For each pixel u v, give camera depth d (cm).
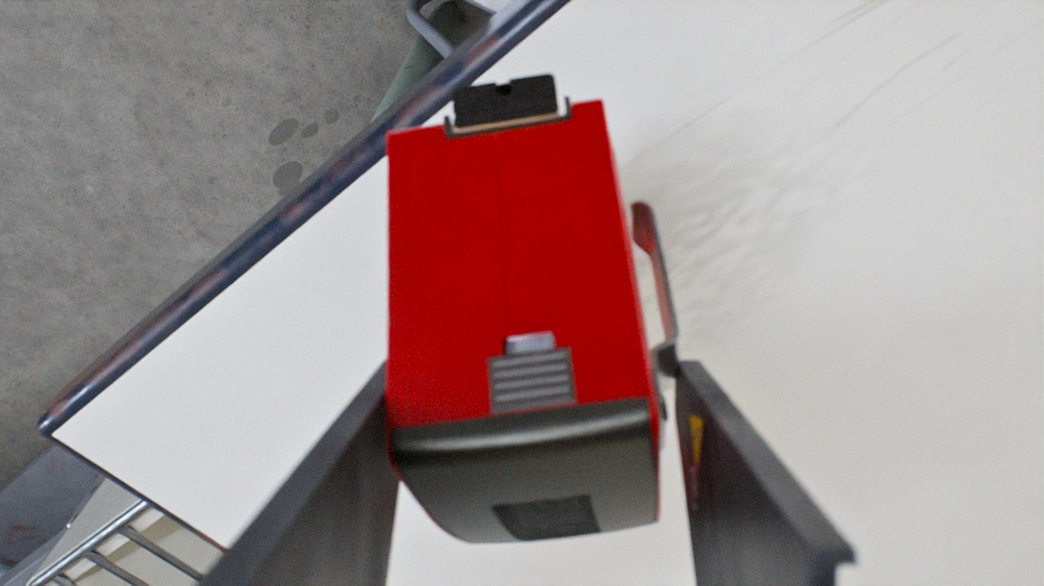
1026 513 34.5
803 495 8.4
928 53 23.8
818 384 30.6
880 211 26.6
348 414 11.1
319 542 8.7
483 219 13.2
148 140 109.5
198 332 29.1
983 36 23.6
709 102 24.6
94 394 30.7
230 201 114.5
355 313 28.7
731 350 29.7
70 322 125.7
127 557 75.5
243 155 110.8
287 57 103.5
